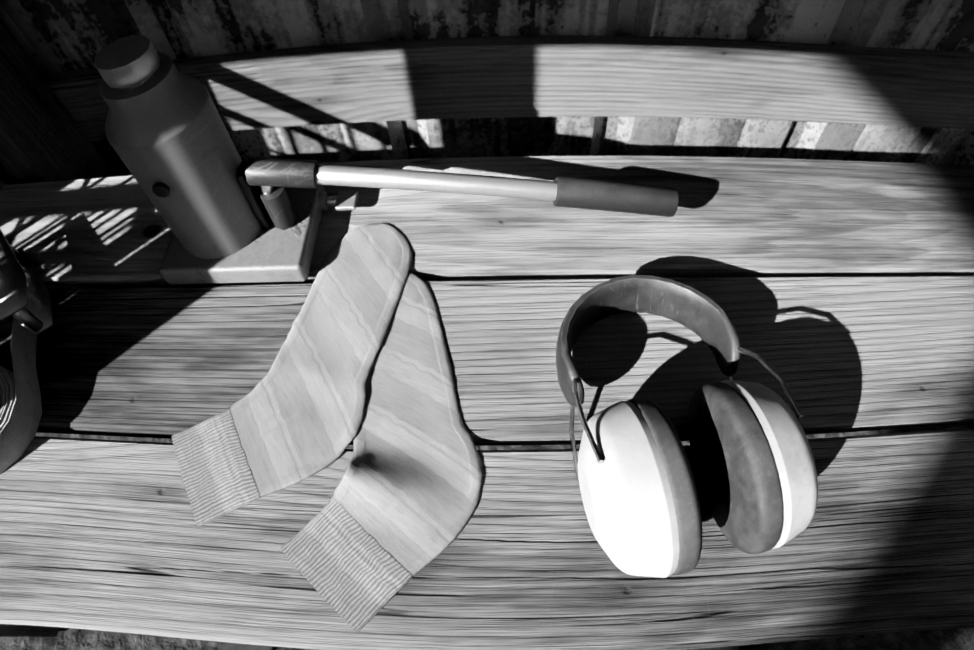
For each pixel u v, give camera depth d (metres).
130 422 0.377
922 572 0.307
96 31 0.514
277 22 0.519
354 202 0.461
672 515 0.262
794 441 0.276
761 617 0.301
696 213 0.459
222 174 0.378
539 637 0.303
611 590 0.314
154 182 0.354
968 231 0.443
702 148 0.654
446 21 0.523
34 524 0.339
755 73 0.540
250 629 0.307
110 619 0.309
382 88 0.566
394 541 0.331
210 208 0.386
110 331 0.417
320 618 0.310
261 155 0.666
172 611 0.311
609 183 0.412
